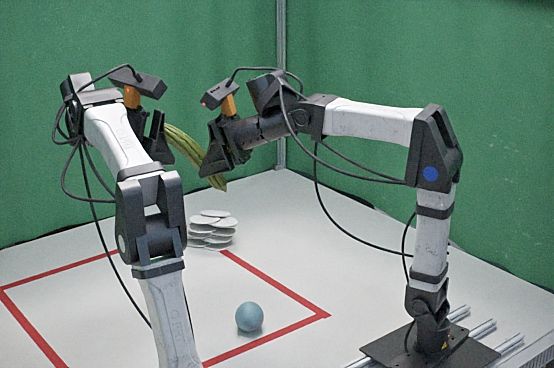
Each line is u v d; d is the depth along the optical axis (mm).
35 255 1895
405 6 1863
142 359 1499
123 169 1098
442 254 1371
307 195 2222
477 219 1842
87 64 1930
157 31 2025
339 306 1676
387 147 2041
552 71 1575
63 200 2020
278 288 1749
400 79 1937
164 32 2036
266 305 1683
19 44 1804
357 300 1697
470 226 1867
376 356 1458
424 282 1387
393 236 1979
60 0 1838
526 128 1668
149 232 1105
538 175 1666
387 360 1445
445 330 1420
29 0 1791
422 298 1399
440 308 1461
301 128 1394
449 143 1327
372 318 1629
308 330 1592
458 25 1762
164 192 1103
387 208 2097
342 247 1928
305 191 2248
